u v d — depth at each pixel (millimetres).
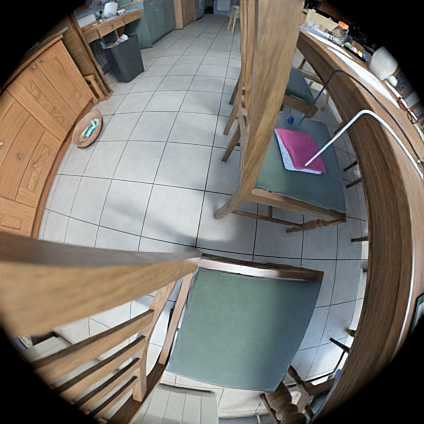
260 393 528
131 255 121
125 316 691
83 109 1027
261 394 516
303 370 567
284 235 832
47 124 659
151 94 1143
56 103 662
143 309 710
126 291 90
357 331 144
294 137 420
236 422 393
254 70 110
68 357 51
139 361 171
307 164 356
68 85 693
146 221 842
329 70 279
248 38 120
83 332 624
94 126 951
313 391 238
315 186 405
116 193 884
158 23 1316
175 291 746
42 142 669
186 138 993
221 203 876
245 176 322
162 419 266
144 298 728
